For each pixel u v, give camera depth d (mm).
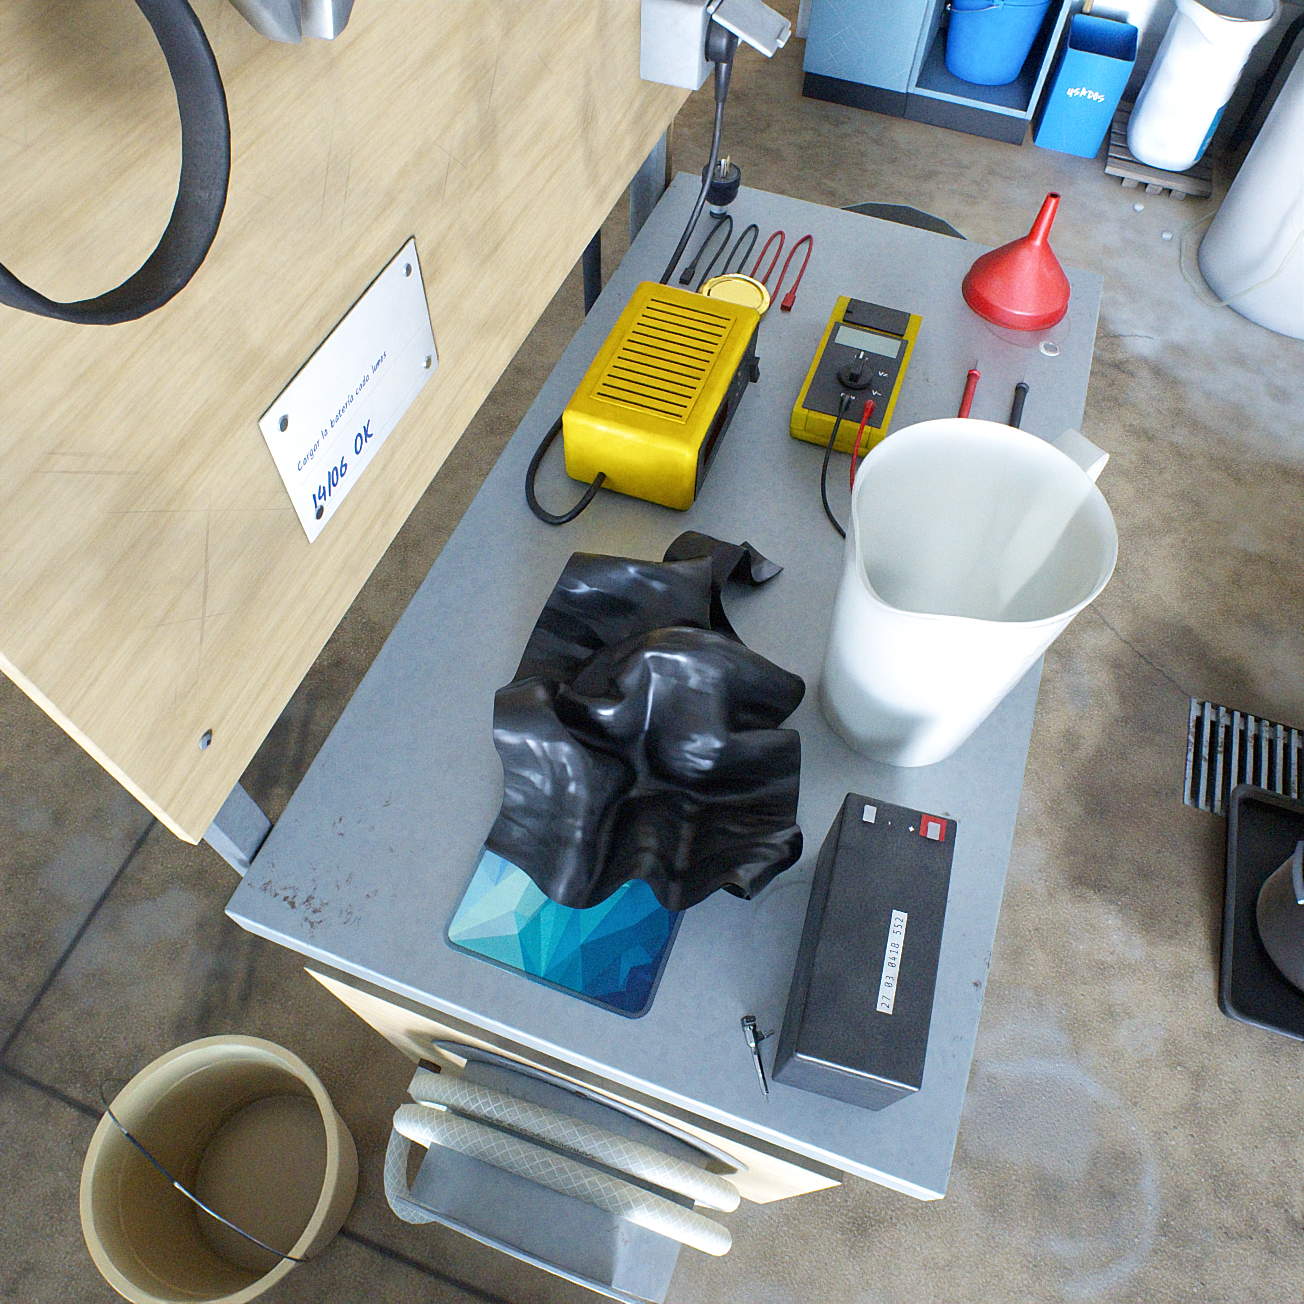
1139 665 1738
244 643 488
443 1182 630
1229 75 2303
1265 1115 1335
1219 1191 1282
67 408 334
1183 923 1484
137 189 332
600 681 653
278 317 432
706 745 623
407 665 704
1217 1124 1328
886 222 1007
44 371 320
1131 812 1583
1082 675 1723
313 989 1402
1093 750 1643
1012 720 692
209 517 430
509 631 722
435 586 742
